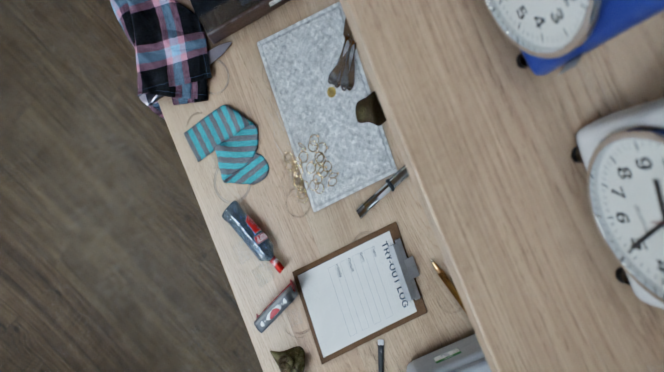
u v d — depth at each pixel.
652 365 0.298
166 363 1.608
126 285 1.616
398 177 0.815
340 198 0.826
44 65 1.639
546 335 0.299
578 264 0.300
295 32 0.835
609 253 0.301
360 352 0.822
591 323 0.299
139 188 1.627
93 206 1.624
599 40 0.233
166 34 0.828
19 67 1.639
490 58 0.304
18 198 1.624
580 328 0.299
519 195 0.301
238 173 0.827
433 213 0.301
